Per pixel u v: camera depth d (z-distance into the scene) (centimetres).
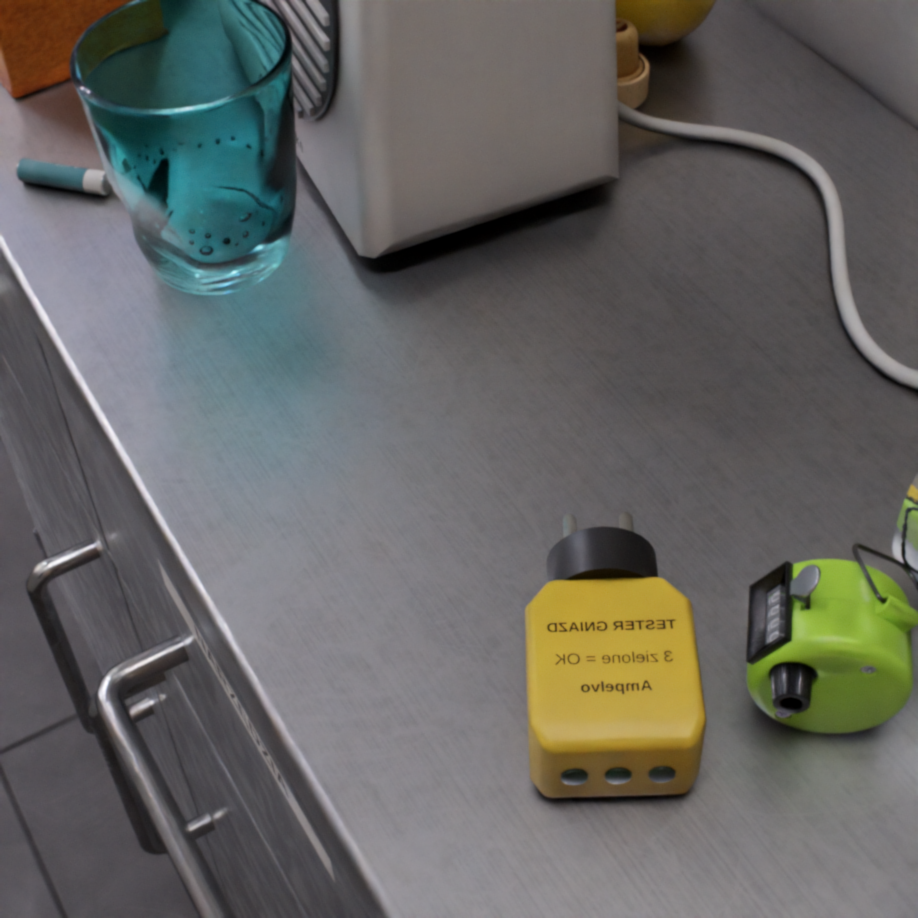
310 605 52.3
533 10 57.0
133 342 61.3
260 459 56.9
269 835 65.5
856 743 48.0
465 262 63.8
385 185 59.9
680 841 45.9
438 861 45.8
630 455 56.4
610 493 55.2
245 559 53.7
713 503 54.7
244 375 59.8
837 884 44.8
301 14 58.9
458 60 57.1
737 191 66.3
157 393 59.3
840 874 45.0
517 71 58.6
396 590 52.6
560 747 44.5
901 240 63.8
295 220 66.0
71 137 70.6
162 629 70.2
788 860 45.4
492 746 48.4
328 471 56.3
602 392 58.6
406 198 60.6
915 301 61.3
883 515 54.1
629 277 62.9
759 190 66.3
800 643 45.1
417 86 57.1
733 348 59.9
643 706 44.9
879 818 46.2
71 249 65.3
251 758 59.7
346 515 54.9
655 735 44.5
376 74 56.2
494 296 62.4
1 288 73.8
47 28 71.5
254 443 57.4
